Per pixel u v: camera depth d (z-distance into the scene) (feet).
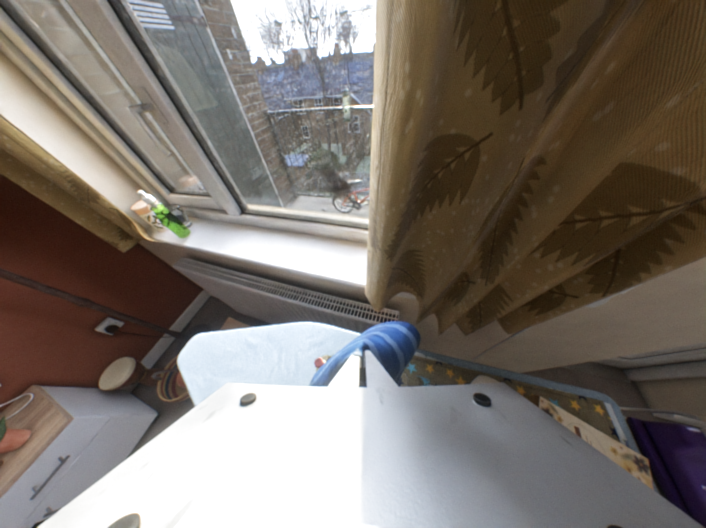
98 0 0.980
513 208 0.683
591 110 0.408
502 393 0.213
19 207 2.157
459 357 3.195
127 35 1.128
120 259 3.261
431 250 1.176
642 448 0.934
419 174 0.704
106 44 1.212
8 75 1.453
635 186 0.453
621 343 1.516
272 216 2.351
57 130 1.774
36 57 1.424
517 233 0.671
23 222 2.206
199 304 4.990
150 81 1.300
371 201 0.882
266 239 2.339
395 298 2.072
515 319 1.299
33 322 2.403
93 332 3.040
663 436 0.887
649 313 1.148
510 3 0.397
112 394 3.170
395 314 2.085
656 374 2.833
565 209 0.478
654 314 1.141
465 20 0.415
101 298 3.085
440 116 0.581
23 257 2.250
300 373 1.366
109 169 2.218
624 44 0.333
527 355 2.318
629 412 2.893
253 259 2.116
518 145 0.500
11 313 2.219
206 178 2.018
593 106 0.403
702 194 0.360
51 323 2.567
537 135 0.405
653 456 0.892
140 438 2.998
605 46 0.305
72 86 1.633
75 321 2.811
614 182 0.486
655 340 1.346
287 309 2.654
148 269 3.731
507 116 0.542
